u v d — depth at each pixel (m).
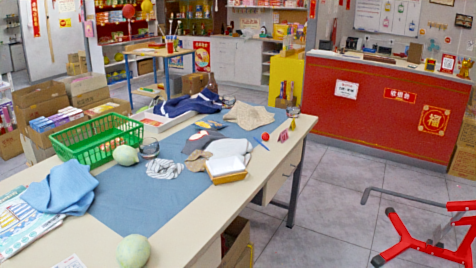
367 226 1.738
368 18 3.829
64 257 0.584
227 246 1.300
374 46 3.871
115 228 0.693
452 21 3.208
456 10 3.121
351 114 2.599
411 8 3.448
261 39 4.233
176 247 0.649
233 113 1.376
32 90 2.061
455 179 2.203
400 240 1.551
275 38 4.201
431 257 1.435
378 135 2.527
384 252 1.471
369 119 2.522
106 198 0.807
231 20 5.031
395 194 1.503
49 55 5.383
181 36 5.190
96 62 4.435
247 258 1.296
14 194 0.757
